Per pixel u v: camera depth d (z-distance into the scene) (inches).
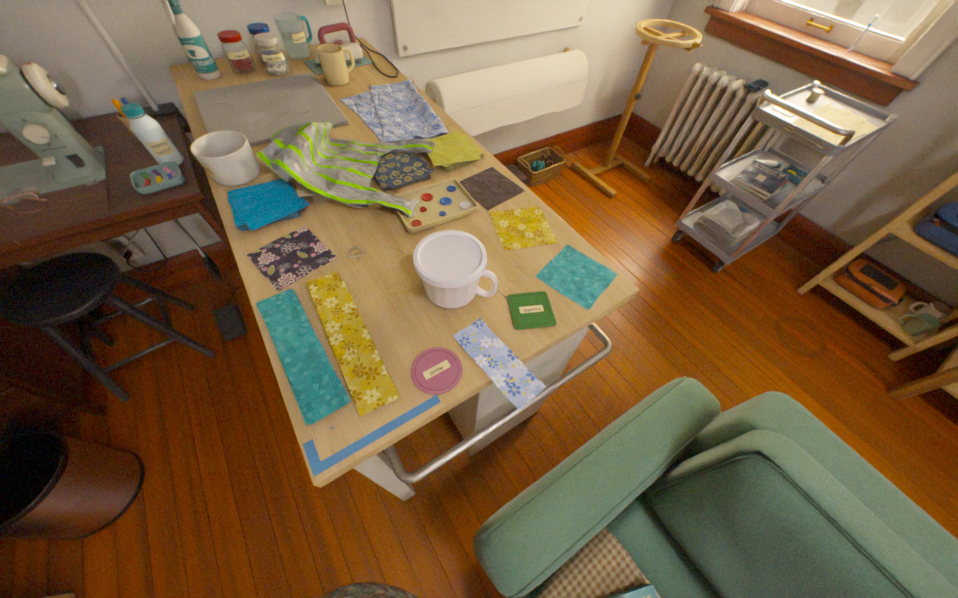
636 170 93.37
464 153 34.68
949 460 54.78
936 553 21.32
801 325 68.38
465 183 33.11
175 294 63.32
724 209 73.83
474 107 60.79
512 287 26.21
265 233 27.78
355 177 30.93
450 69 63.28
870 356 65.20
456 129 38.64
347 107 39.88
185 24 37.36
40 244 32.80
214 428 50.61
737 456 24.25
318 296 24.22
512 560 24.92
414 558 43.36
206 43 43.70
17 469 40.29
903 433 56.87
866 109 57.95
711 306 69.70
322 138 33.25
